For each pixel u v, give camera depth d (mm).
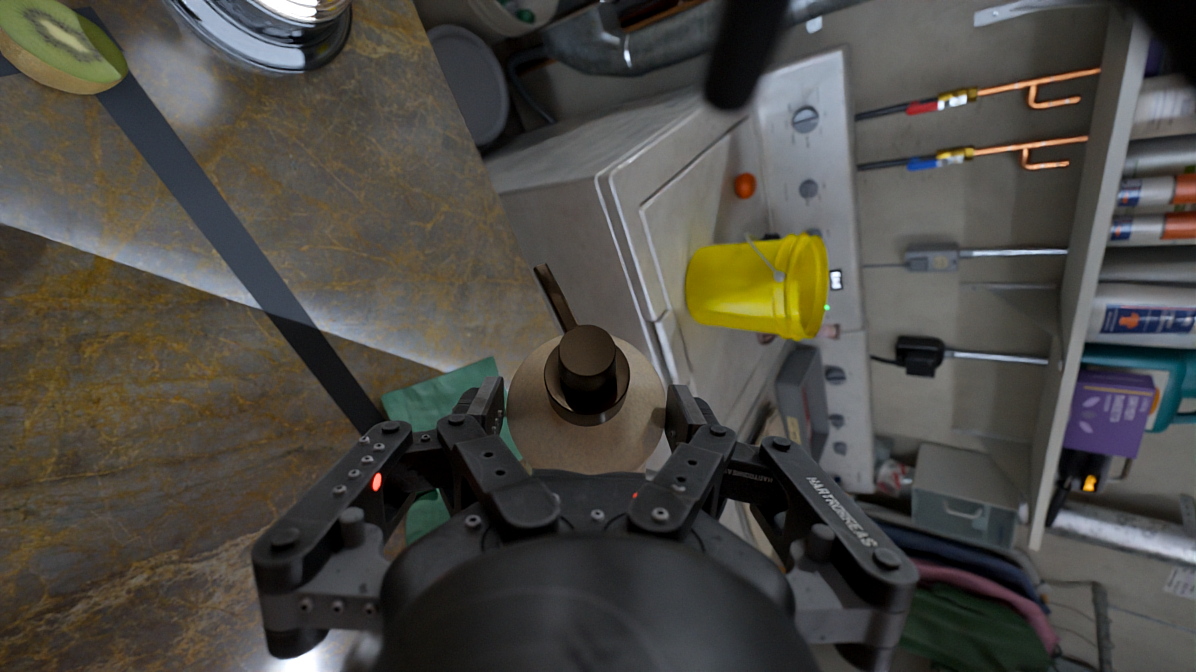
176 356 367
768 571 98
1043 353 1188
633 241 732
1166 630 1440
